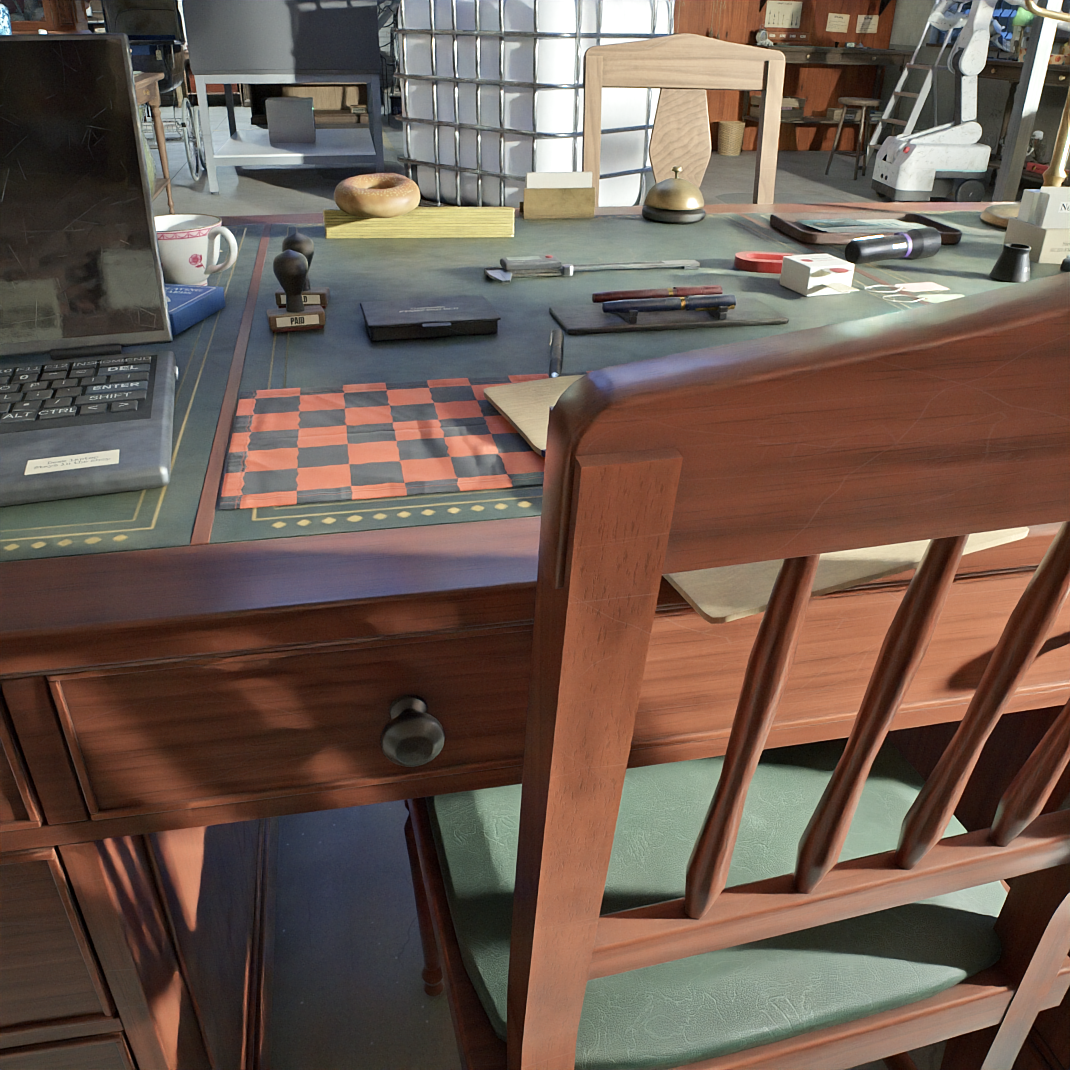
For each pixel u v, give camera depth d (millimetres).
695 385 275
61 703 464
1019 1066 981
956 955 637
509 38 4276
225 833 917
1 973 551
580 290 940
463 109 4623
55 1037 588
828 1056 613
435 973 1069
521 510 522
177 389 680
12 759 474
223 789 516
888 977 621
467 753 540
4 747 470
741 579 456
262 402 656
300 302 800
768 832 720
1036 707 628
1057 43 6186
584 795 375
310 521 507
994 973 646
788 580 349
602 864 412
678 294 856
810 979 616
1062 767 492
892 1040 627
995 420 313
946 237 1167
